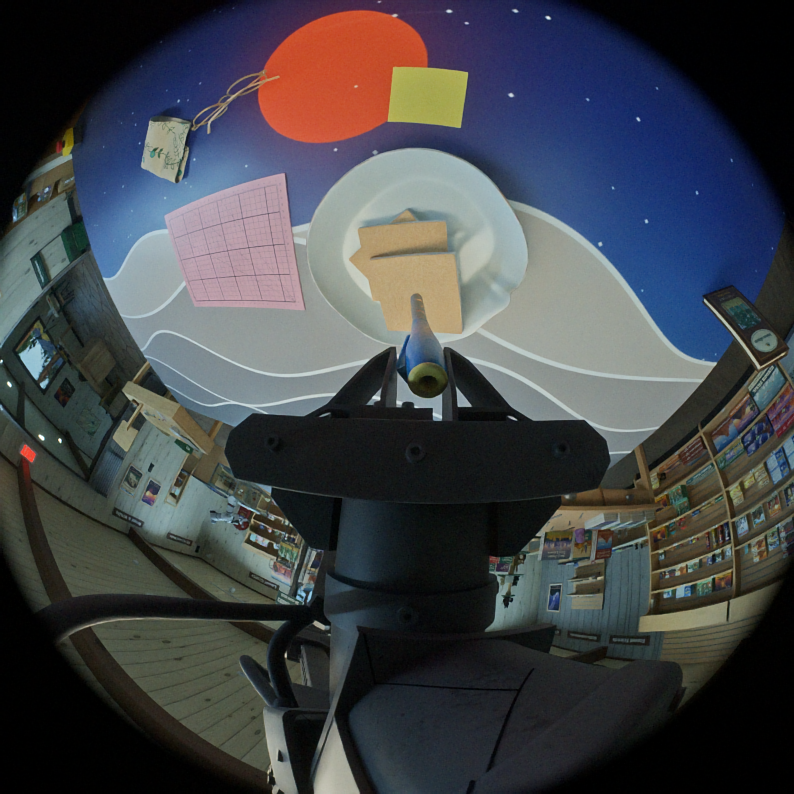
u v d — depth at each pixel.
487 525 0.074
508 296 0.254
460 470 0.056
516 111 0.120
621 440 0.457
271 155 0.190
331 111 0.148
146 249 0.294
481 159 0.177
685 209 0.101
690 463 1.327
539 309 0.298
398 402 0.515
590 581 2.605
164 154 0.142
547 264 0.248
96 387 2.525
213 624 1.476
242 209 0.249
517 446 0.058
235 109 0.123
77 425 3.213
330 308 0.371
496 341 0.356
